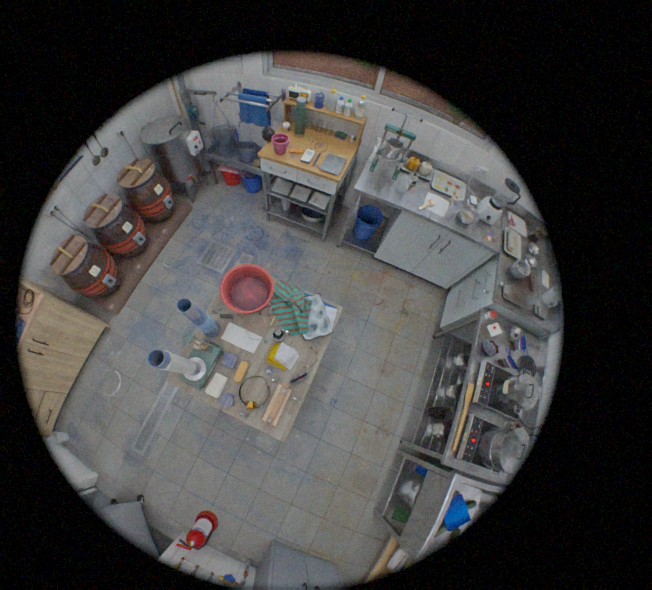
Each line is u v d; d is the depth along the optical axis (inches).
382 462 77.80
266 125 77.45
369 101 64.12
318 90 66.75
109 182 83.60
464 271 80.11
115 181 85.92
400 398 84.26
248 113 74.98
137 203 85.04
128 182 78.74
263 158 74.14
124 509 61.86
